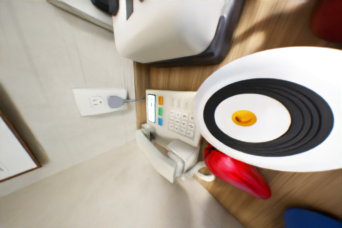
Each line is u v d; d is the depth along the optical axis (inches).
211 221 5.92
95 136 9.50
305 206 3.65
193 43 2.98
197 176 8.09
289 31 3.23
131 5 3.11
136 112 11.96
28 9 4.85
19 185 6.65
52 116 6.76
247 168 3.82
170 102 7.32
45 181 7.32
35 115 6.16
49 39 5.62
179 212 6.21
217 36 3.40
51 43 5.72
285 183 3.97
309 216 3.30
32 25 5.07
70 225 5.27
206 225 5.73
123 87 10.01
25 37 5.04
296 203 3.82
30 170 6.51
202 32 2.71
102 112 8.43
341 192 3.01
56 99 6.63
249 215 5.33
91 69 7.54
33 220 5.33
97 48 7.39
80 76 7.18
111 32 7.72
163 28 2.47
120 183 7.65
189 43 2.96
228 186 6.01
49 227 5.14
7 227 5.02
